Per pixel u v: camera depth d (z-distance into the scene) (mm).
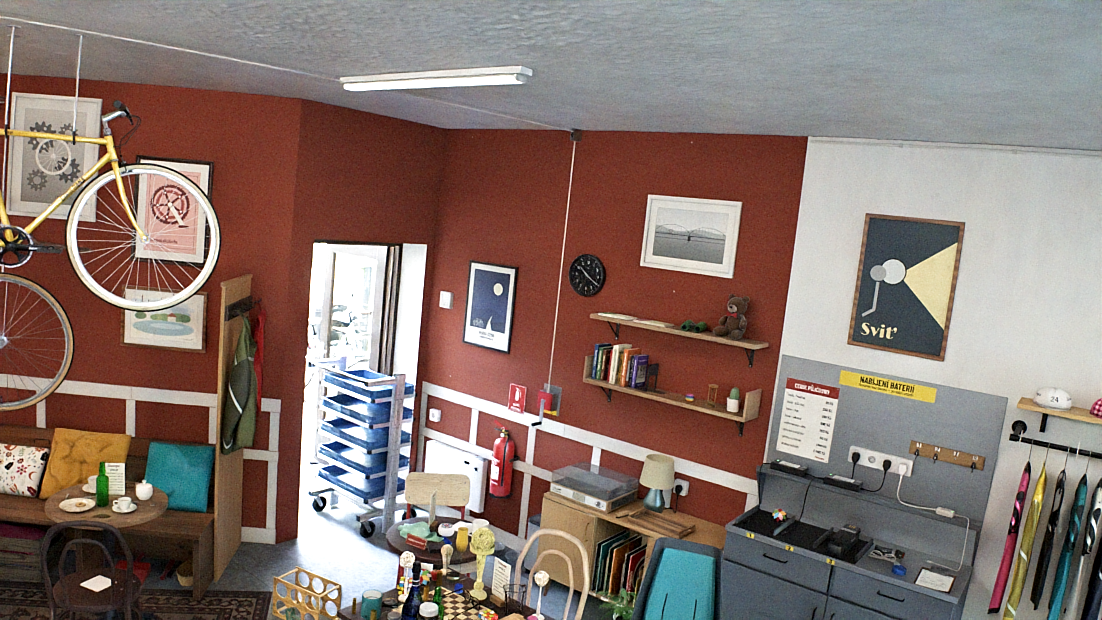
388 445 5388
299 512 5676
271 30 2787
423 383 5983
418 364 5928
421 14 2383
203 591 4291
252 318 4879
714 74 2824
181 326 4815
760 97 3166
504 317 5447
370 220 5336
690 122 4114
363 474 5306
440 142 5743
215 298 4830
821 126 3717
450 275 5771
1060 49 1887
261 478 5025
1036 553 3460
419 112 4915
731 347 4418
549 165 5173
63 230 4639
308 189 4890
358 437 5346
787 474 4080
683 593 2830
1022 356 3491
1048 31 1757
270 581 4576
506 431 5344
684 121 4092
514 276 5367
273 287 4871
